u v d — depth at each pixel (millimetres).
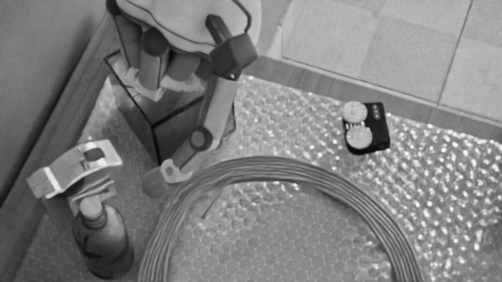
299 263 820
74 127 886
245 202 847
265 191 851
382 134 850
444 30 1889
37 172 792
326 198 847
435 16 1904
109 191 821
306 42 1885
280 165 849
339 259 820
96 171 791
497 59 1855
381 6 1919
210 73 697
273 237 831
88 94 902
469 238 826
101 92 903
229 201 848
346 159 863
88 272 822
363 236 829
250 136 877
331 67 1858
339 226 834
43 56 874
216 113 675
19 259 829
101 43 928
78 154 794
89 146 800
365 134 849
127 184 858
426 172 855
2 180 870
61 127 887
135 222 841
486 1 1917
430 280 810
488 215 835
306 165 850
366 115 859
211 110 674
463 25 1893
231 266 820
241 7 612
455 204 840
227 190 853
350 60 1864
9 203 853
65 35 905
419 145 868
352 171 858
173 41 644
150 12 655
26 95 864
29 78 860
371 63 1859
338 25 1901
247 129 880
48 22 863
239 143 874
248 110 889
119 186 830
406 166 858
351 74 1849
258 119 885
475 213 836
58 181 790
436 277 811
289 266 819
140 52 661
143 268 809
